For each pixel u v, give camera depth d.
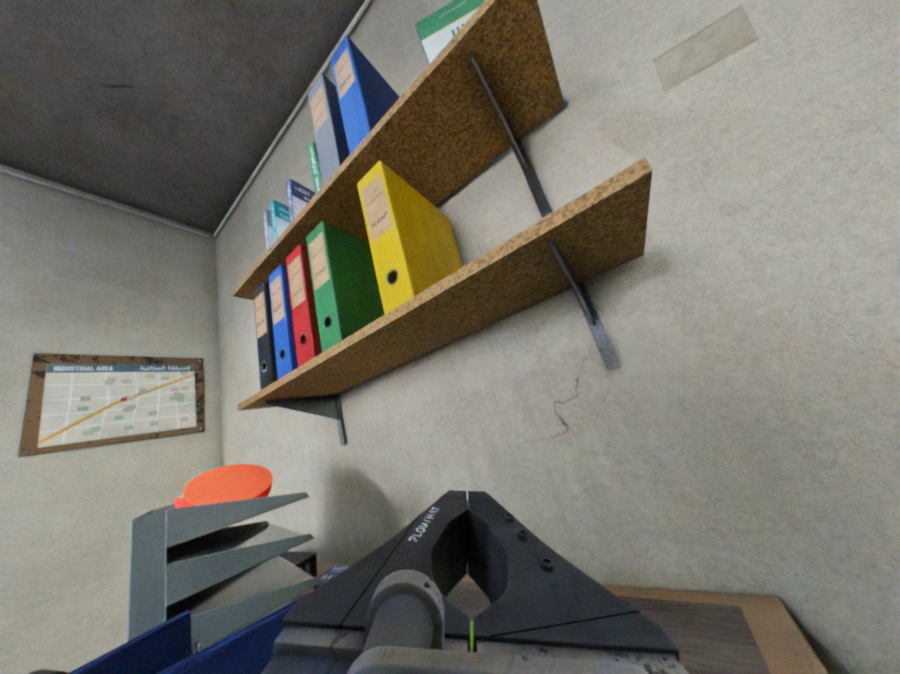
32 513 1.045
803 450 0.388
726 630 0.359
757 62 0.446
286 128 1.418
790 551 0.387
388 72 0.994
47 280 1.280
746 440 0.420
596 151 0.576
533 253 0.393
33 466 1.082
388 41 1.009
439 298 0.454
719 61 0.474
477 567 0.107
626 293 0.525
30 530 1.029
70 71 1.077
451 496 0.127
